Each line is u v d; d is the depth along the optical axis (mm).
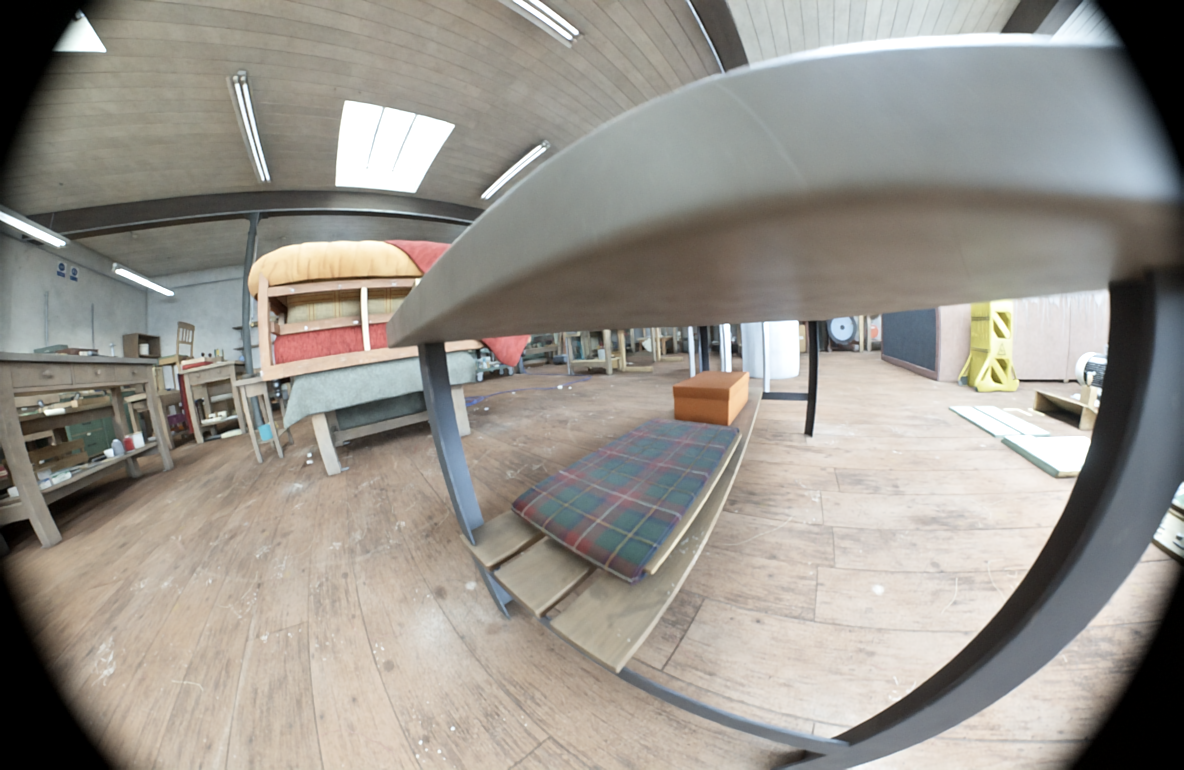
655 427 640
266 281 540
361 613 262
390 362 1090
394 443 1322
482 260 88
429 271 133
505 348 1525
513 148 2409
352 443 1284
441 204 3217
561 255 63
